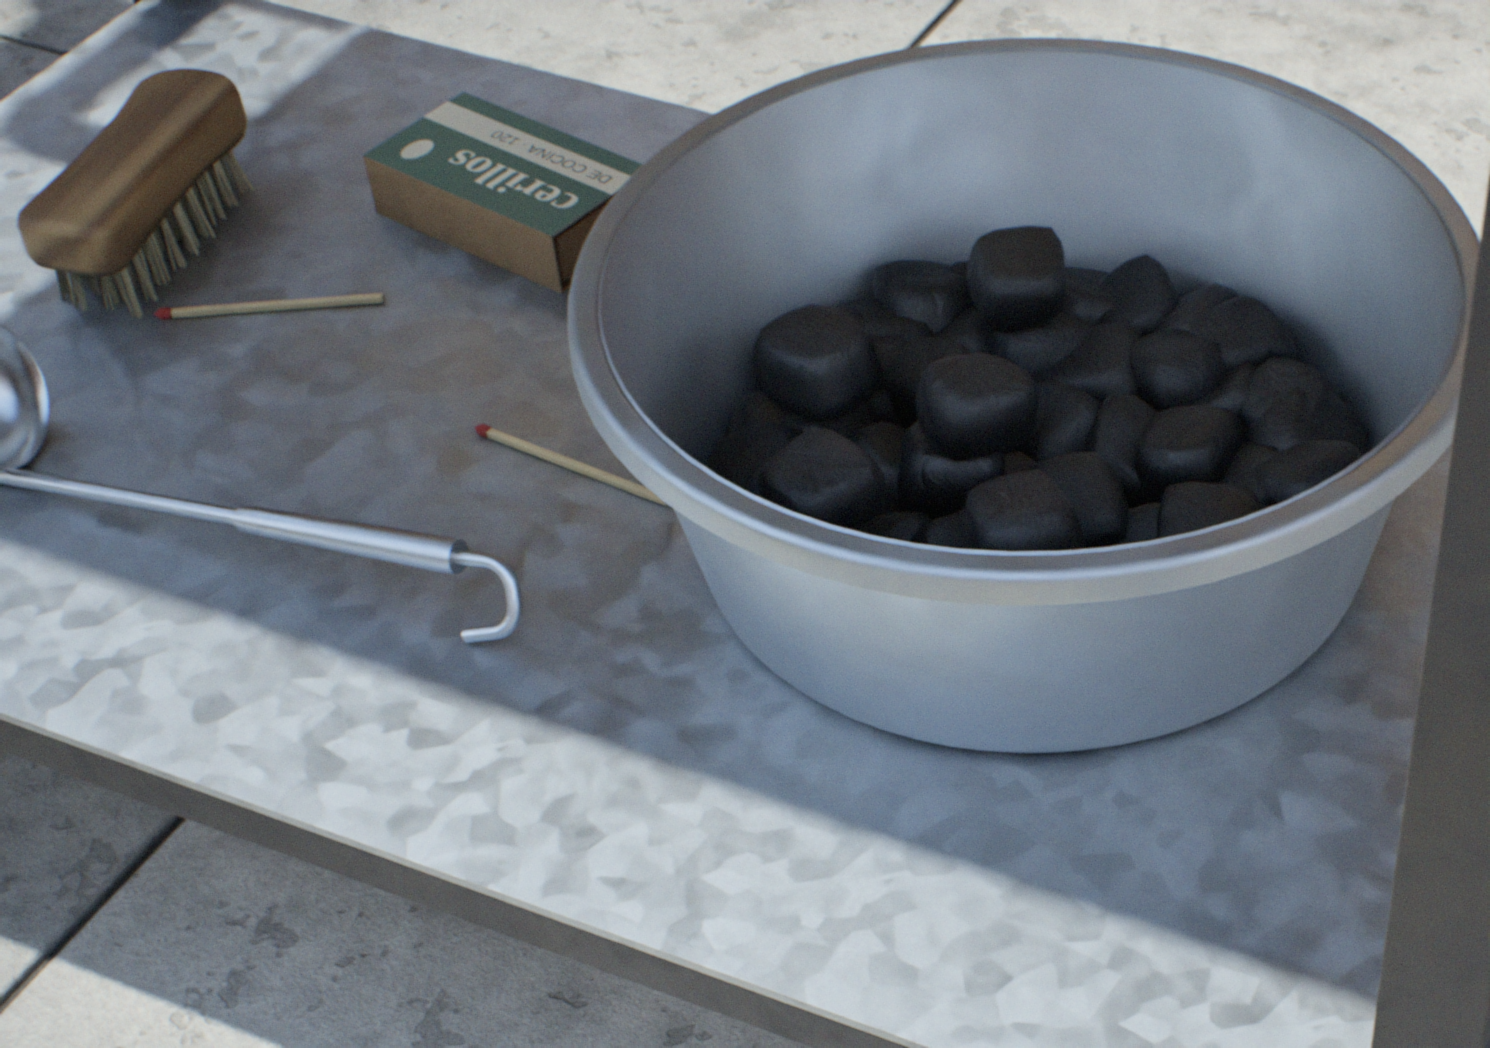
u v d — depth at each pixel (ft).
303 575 3.266
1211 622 2.874
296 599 3.234
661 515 3.347
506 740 3.059
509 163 3.746
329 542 3.191
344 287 3.702
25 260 3.750
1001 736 2.996
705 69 5.490
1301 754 3.040
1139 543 2.701
